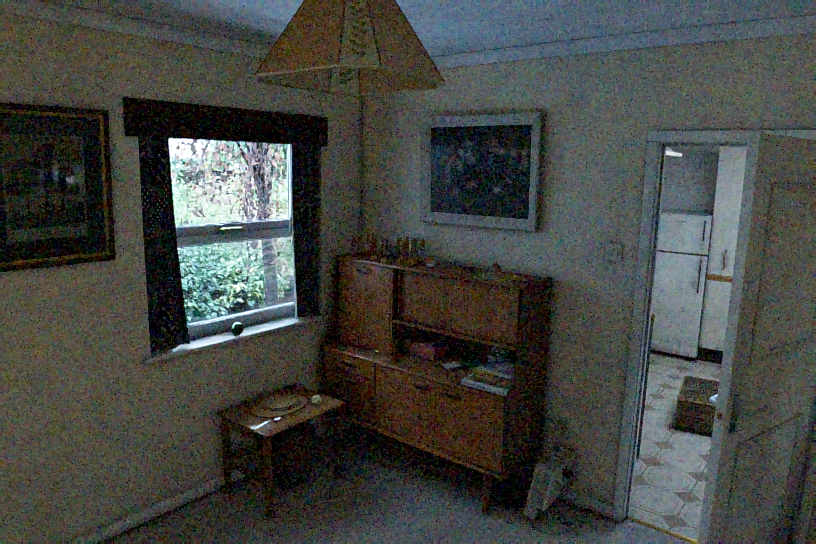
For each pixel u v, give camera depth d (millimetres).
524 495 3215
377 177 3841
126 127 2632
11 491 2442
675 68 2618
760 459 2224
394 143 3714
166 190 2854
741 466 2143
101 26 2492
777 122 2392
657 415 4433
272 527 2960
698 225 5536
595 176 2922
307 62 1268
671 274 5753
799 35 2300
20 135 2288
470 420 3063
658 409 4547
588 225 2978
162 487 3028
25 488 2487
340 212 3810
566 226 3054
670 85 2641
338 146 3720
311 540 2863
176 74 2804
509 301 3006
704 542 2105
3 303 2339
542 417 3257
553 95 3006
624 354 2942
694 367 5557
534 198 3101
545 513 3131
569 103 2957
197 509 3095
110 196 2602
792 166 1984
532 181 3105
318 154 3630
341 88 1656
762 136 1843
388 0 1380
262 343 3440
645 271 2813
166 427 3006
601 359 3024
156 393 2938
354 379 3584
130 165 2687
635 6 2234
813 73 2288
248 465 3450
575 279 3060
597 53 2833
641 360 2913
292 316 3741
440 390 3165
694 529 2986
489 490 3094
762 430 2189
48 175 2395
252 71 3142
